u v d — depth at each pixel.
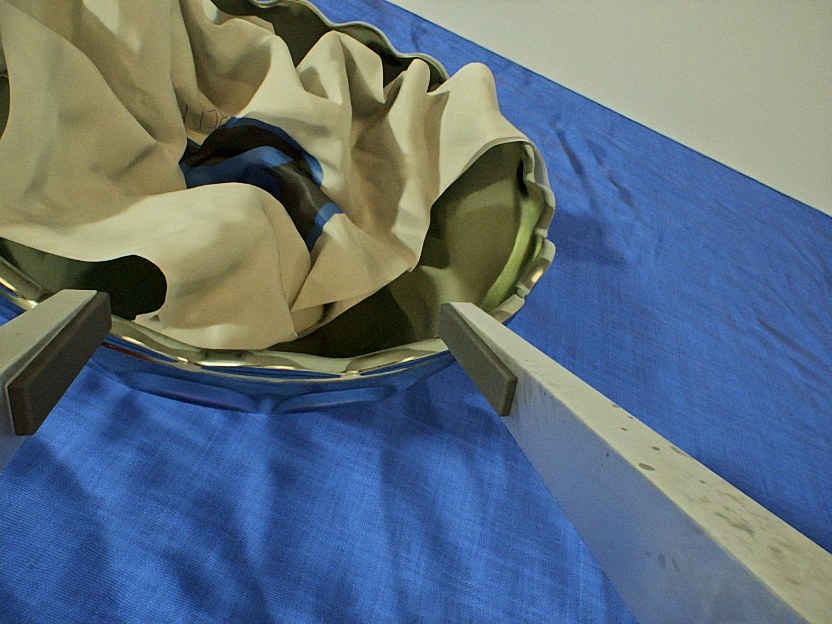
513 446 0.240
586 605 0.202
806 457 0.305
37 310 0.072
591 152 0.494
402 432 0.225
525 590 0.198
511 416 0.075
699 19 0.510
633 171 0.498
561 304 0.322
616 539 0.052
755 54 0.517
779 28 0.497
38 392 0.058
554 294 0.327
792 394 0.343
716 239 0.461
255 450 0.198
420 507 0.205
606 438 0.055
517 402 0.074
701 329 0.358
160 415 0.195
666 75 0.553
